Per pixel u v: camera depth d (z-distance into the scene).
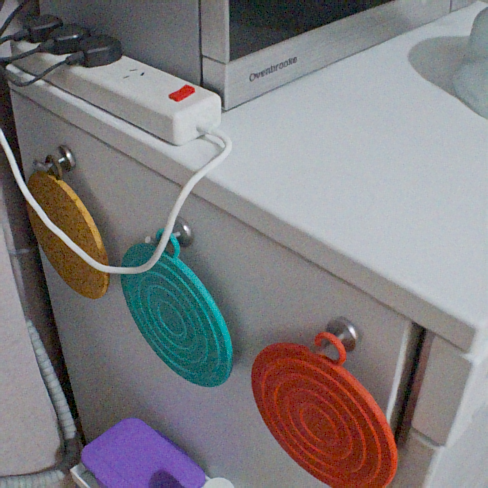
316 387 0.581
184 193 0.596
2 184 0.967
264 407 0.653
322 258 0.541
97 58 0.681
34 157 0.832
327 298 0.560
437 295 0.481
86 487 0.879
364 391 0.543
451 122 0.673
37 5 0.871
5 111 0.911
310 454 0.635
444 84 0.740
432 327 0.489
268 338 0.644
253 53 0.649
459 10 0.934
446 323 0.477
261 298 0.624
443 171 0.604
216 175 0.597
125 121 0.671
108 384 0.988
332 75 0.750
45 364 0.982
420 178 0.594
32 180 0.805
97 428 1.122
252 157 0.618
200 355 0.698
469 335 0.466
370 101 0.704
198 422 0.832
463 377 0.492
